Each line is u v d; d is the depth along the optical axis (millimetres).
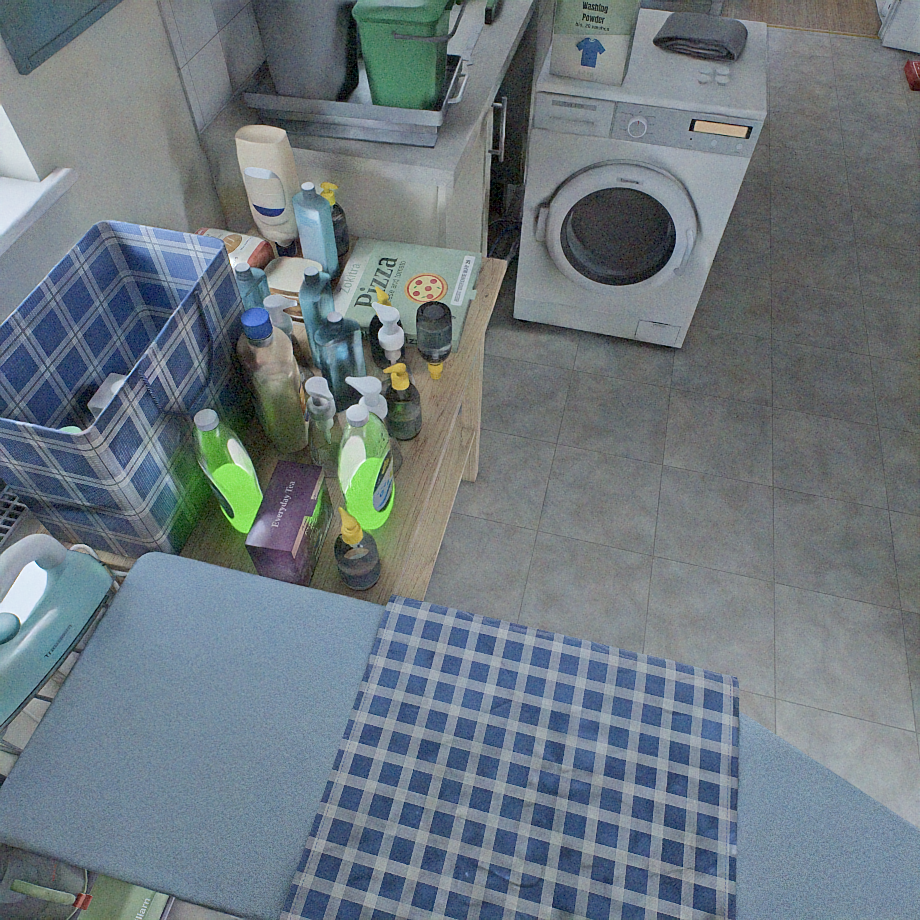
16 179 1196
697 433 2261
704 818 798
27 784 817
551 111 1917
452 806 804
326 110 1554
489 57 1822
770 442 2241
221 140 1596
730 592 1932
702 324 2561
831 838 787
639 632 1863
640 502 2105
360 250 1534
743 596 1925
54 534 1126
